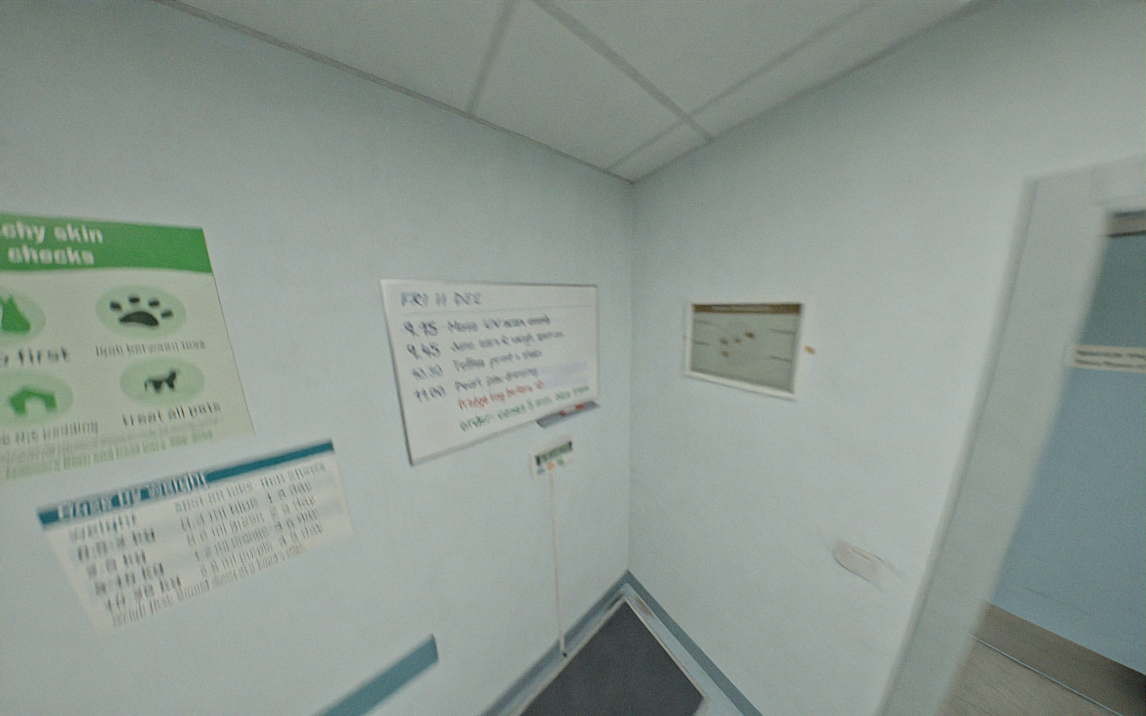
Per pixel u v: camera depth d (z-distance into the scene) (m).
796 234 0.738
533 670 1.159
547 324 0.983
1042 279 0.441
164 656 0.482
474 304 0.802
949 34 0.488
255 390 0.538
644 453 1.352
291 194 0.540
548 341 0.995
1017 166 0.450
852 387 0.678
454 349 0.779
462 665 0.928
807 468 0.779
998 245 0.478
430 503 0.796
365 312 0.645
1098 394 0.908
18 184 0.349
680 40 0.532
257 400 0.541
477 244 0.800
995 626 1.143
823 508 0.756
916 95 0.534
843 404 0.696
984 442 0.511
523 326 0.919
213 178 0.471
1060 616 1.000
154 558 0.466
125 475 0.440
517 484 0.995
